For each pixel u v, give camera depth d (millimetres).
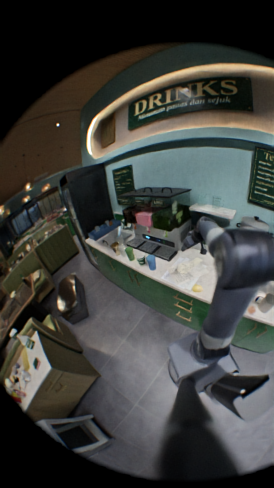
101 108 521
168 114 589
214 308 251
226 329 261
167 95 421
